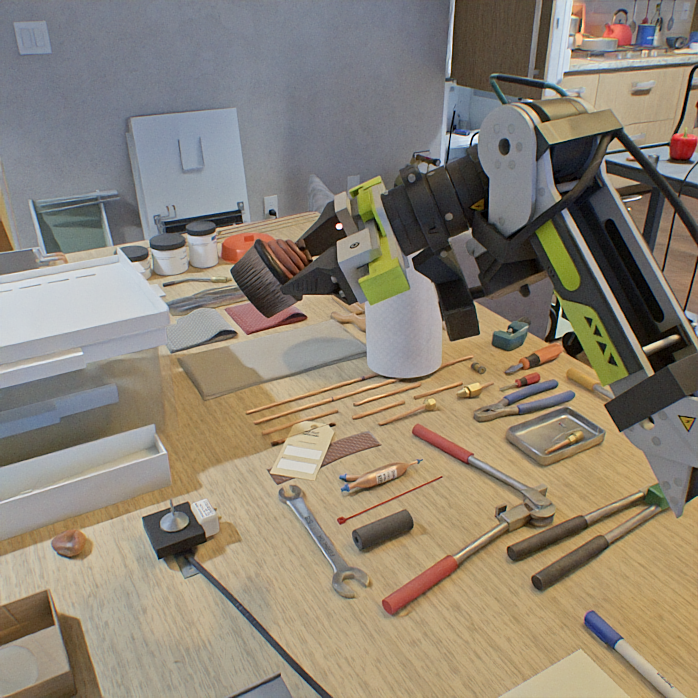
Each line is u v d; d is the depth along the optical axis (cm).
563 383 110.3
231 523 82.2
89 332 85.2
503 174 49.0
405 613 70.6
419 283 103.7
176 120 294.3
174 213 301.5
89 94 279.2
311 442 95.7
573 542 79.4
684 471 43.2
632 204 468.9
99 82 279.1
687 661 65.5
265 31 303.6
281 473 90.0
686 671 64.5
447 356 118.1
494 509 84.4
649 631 68.5
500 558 77.3
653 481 88.9
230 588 73.5
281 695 58.8
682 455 42.6
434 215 53.8
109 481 83.5
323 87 328.2
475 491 87.3
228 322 129.6
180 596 72.5
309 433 97.4
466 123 442.4
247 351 118.7
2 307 95.3
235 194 316.0
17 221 285.7
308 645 67.2
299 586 73.8
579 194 45.8
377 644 67.3
